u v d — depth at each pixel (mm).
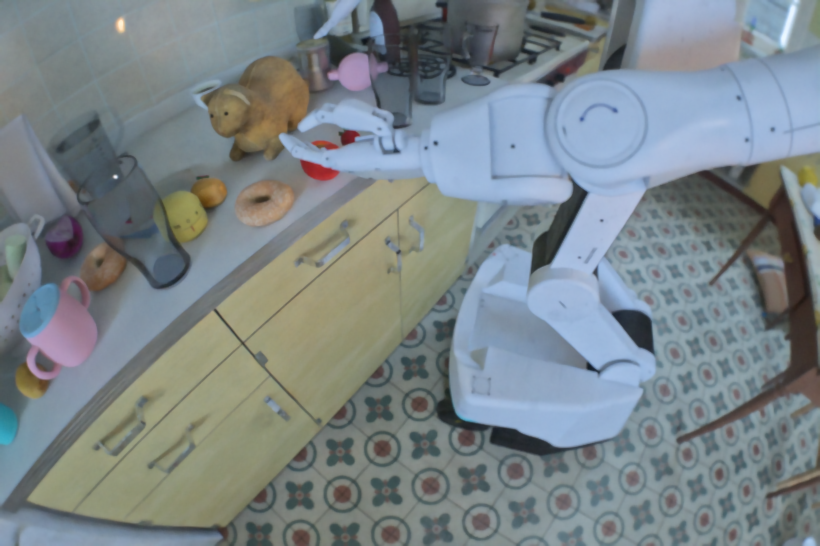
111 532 402
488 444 1059
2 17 233
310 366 749
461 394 827
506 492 956
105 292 378
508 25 745
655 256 1562
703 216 1777
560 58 1021
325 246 581
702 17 229
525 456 1026
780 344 1184
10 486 190
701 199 1888
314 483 979
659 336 1279
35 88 389
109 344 331
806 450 808
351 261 673
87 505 338
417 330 1333
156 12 527
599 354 772
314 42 666
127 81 570
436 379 1208
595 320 680
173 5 548
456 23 782
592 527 854
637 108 187
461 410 861
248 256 414
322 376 824
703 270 1502
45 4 302
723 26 223
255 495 852
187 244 430
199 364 460
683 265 1524
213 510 690
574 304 665
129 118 622
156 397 410
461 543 862
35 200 385
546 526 876
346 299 732
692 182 2006
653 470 944
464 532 884
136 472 422
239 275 413
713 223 1740
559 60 1020
